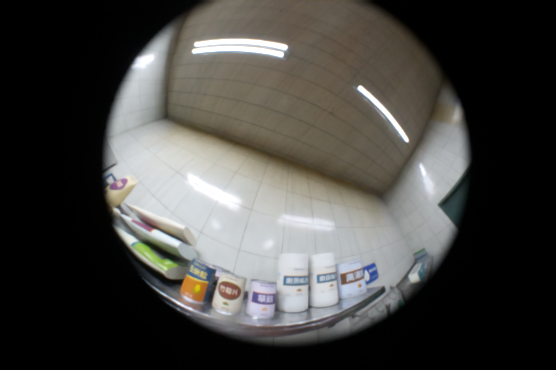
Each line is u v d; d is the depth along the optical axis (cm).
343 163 119.2
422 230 44.4
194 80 69.0
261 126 103.2
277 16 34.4
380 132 93.3
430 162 60.5
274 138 109.1
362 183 134.4
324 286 17.7
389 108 75.5
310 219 65.3
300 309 10.3
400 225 83.2
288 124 100.9
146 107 44.6
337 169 124.0
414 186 83.2
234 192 60.8
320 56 61.2
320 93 82.4
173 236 15.2
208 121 99.2
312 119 96.7
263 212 58.1
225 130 105.5
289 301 12.8
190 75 63.8
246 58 63.9
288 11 30.0
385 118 83.2
